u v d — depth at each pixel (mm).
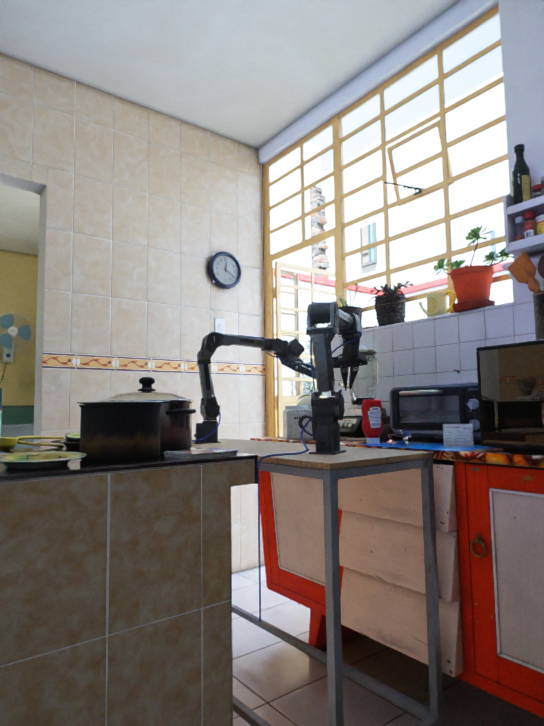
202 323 2951
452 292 2055
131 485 974
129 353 2665
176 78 2597
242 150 3231
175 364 2824
